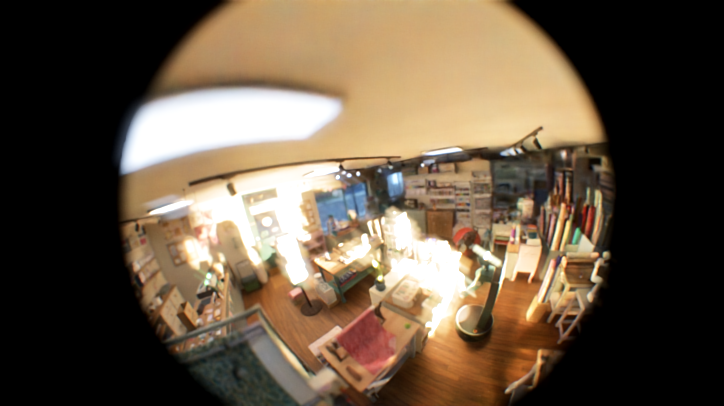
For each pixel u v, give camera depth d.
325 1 0.092
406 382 0.976
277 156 0.966
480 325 1.221
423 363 1.176
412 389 0.871
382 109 0.564
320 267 2.838
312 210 4.668
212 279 1.650
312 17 0.117
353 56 0.237
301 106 0.355
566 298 0.752
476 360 0.954
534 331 0.842
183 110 0.141
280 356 0.605
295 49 0.179
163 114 0.104
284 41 0.150
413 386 0.906
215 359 0.349
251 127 0.371
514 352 0.775
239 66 0.159
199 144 0.302
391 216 2.511
